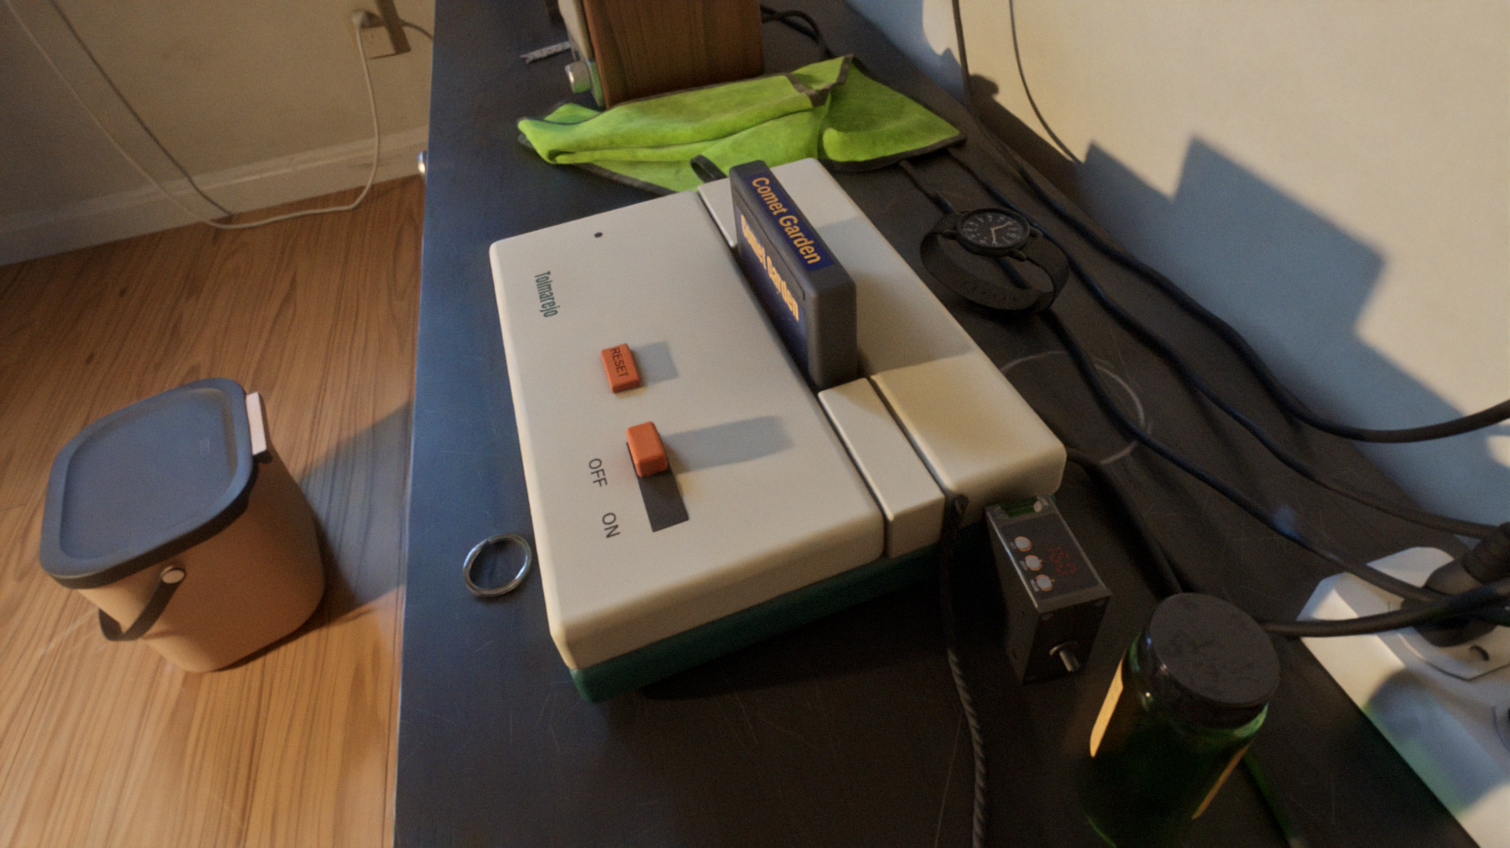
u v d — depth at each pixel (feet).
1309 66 1.232
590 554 0.952
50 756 2.780
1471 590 0.738
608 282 1.354
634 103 2.168
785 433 1.063
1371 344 1.246
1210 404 1.268
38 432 4.050
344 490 3.557
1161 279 1.480
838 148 1.889
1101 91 1.723
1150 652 0.669
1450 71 1.039
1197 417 1.251
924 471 0.995
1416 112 1.094
